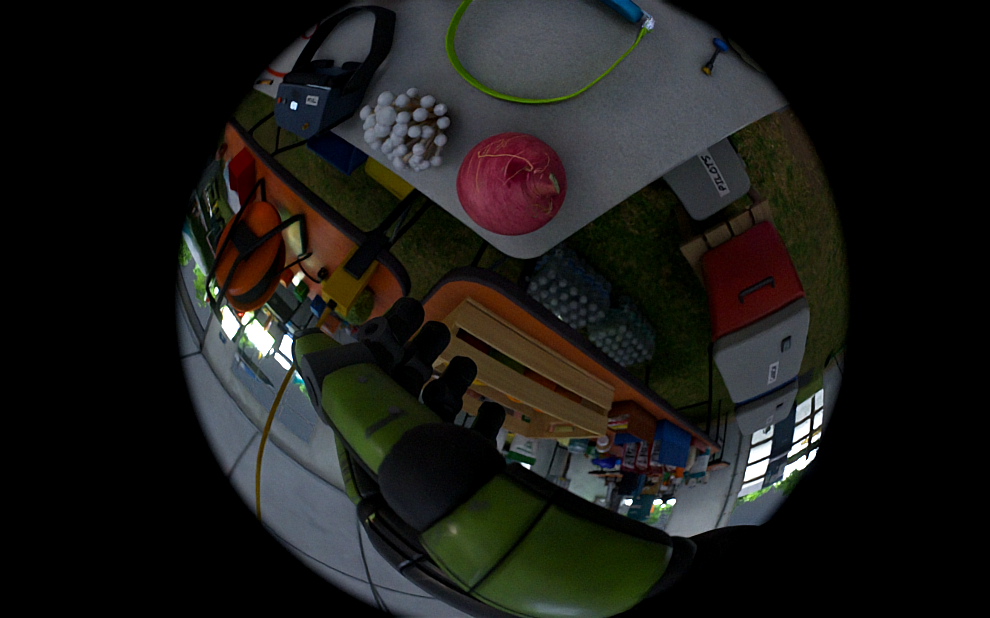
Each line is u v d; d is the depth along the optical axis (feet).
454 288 1.588
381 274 1.728
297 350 0.179
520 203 0.666
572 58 0.517
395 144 0.680
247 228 1.092
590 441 3.744
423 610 1.649
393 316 0.313
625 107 0.601
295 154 3.850
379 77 0.646
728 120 0.440
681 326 4.734
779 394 1.730
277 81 0.442
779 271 1.327
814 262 1.945
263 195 1.371
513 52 0.542
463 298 1.640
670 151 0.654
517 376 1.577
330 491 6.004
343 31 0.341
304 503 3.909
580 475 11.970
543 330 1.649
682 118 0.541
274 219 1.321
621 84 0.540
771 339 1.294
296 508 3.233
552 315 1.635
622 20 0.316
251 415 5.009
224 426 2.661
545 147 0.668
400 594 2.149
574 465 12.773
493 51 0.547
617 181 0.820
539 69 0.580
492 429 0.377
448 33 0.449
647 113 0.586
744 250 1.824
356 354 0.175
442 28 0.463
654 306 4.591
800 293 1.027
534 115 0.722
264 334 6.330
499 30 0.469
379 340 0.285
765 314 1.372
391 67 0.609
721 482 5.517
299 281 2.514
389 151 0.739
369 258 1.548
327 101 0.522
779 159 1.457
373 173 3.424
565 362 1.828
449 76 0.648
